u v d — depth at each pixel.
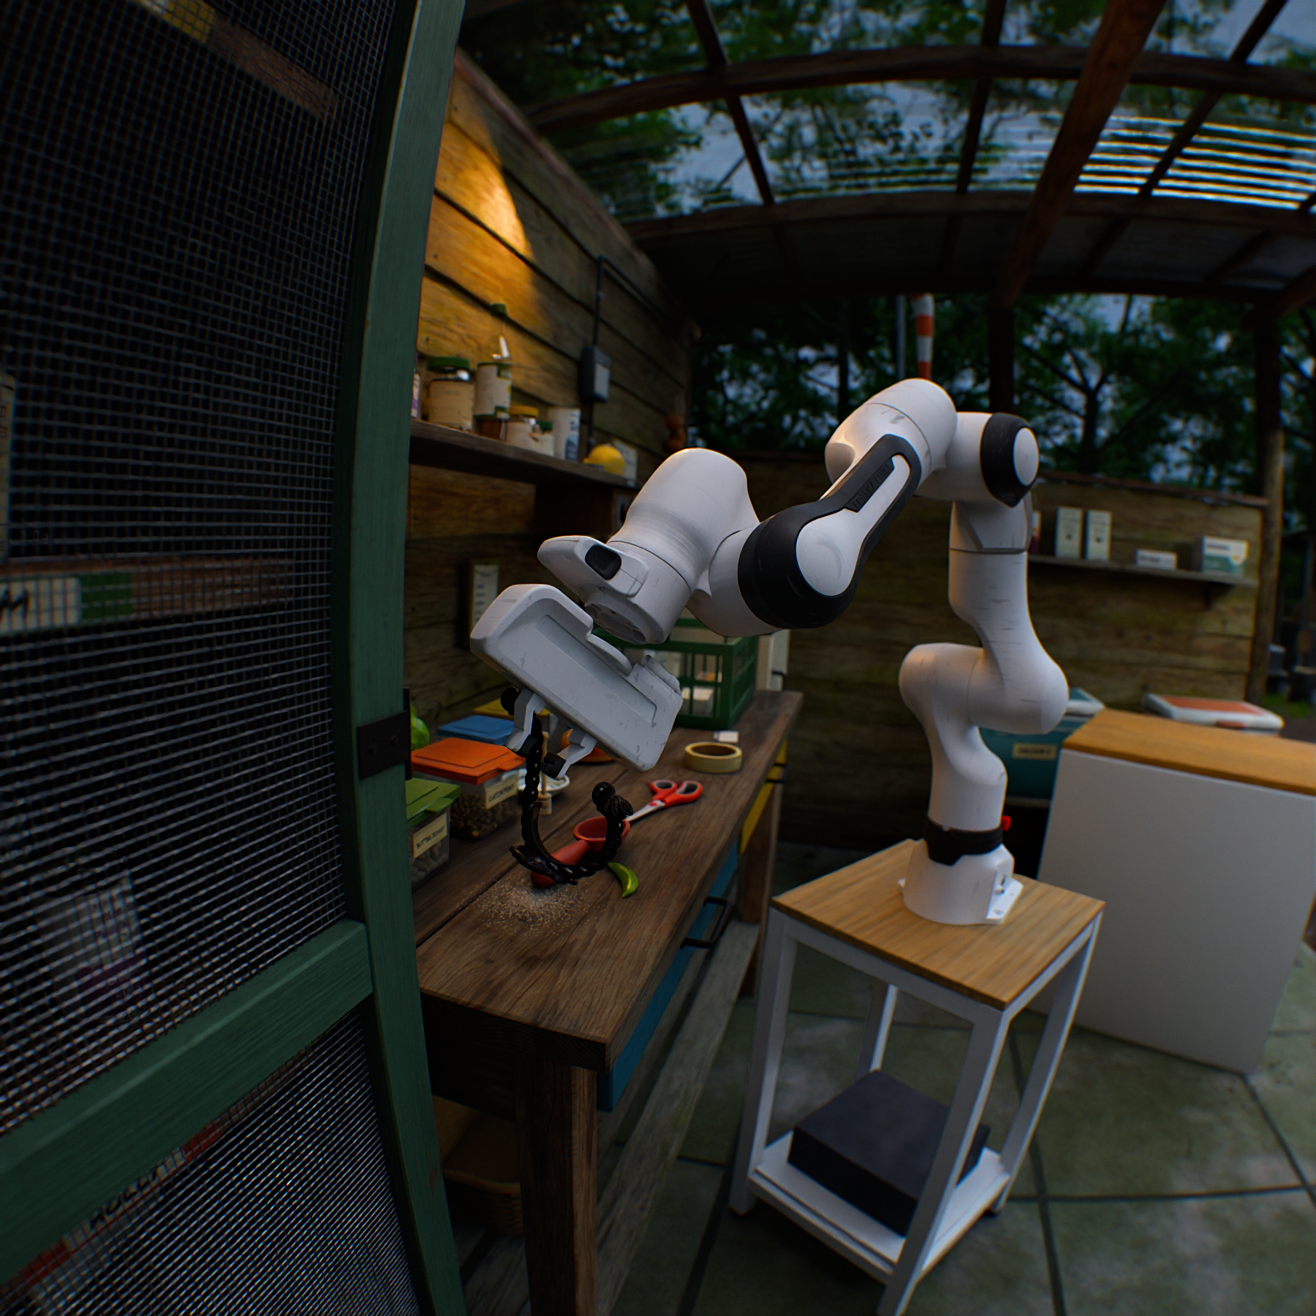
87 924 0.366
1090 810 1.712
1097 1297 0.852
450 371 1.148
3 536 0.310
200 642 0.495
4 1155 0.177
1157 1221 0.990
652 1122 1.153
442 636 1.458
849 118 10.625
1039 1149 1.269
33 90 0.259
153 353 0.486
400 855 0.459
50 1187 0.189
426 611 1.382
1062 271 2.649
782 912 1.063
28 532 0.438
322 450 0.381
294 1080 0.532
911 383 0.800
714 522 0.657
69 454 0.531
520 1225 0.871
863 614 2.993
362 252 0.375
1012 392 2.705
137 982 0.399
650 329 2.544
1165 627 2.629
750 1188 1.127
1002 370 2.691
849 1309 0.924
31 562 0.347
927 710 1.017
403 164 0.377
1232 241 2.048
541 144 1.583
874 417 0.754
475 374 1.465
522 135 1.479
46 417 0.539
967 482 0.846
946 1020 1.811
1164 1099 1.348
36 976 0.407
